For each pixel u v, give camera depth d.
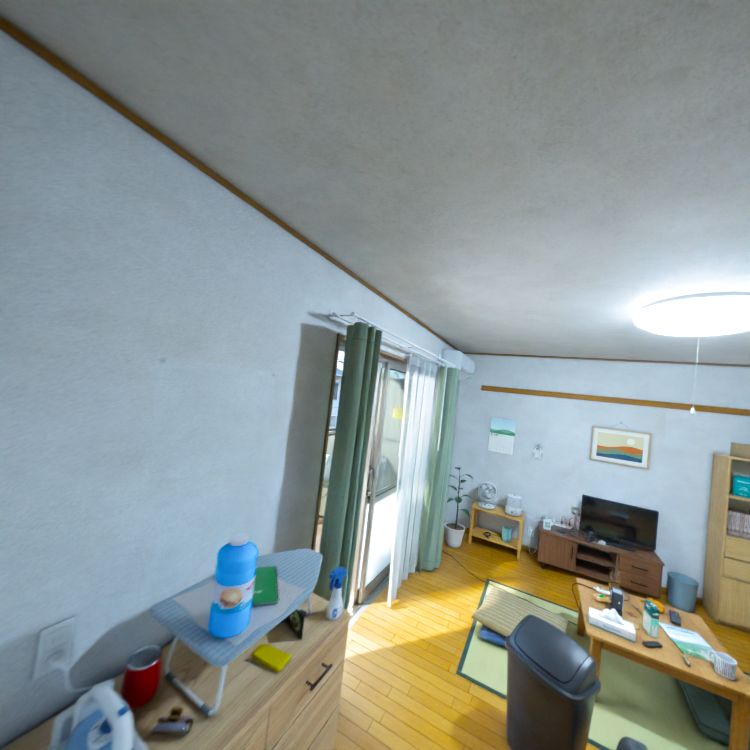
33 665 0.798
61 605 0.836
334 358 1.812
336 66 0.684
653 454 3.400
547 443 3.866
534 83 0.671
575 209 1.067
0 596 0.737
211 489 1.195
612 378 3.622
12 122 0.692
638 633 1.993
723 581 2.851
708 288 1.543
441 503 3.239
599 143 0.799
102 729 0.716
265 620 0.969
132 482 0.958
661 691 2.061
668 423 3.365
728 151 0.779
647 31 0.559
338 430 1.572
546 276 1.623
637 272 1.464
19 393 0.736
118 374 0.903
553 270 1.545
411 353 2.829
